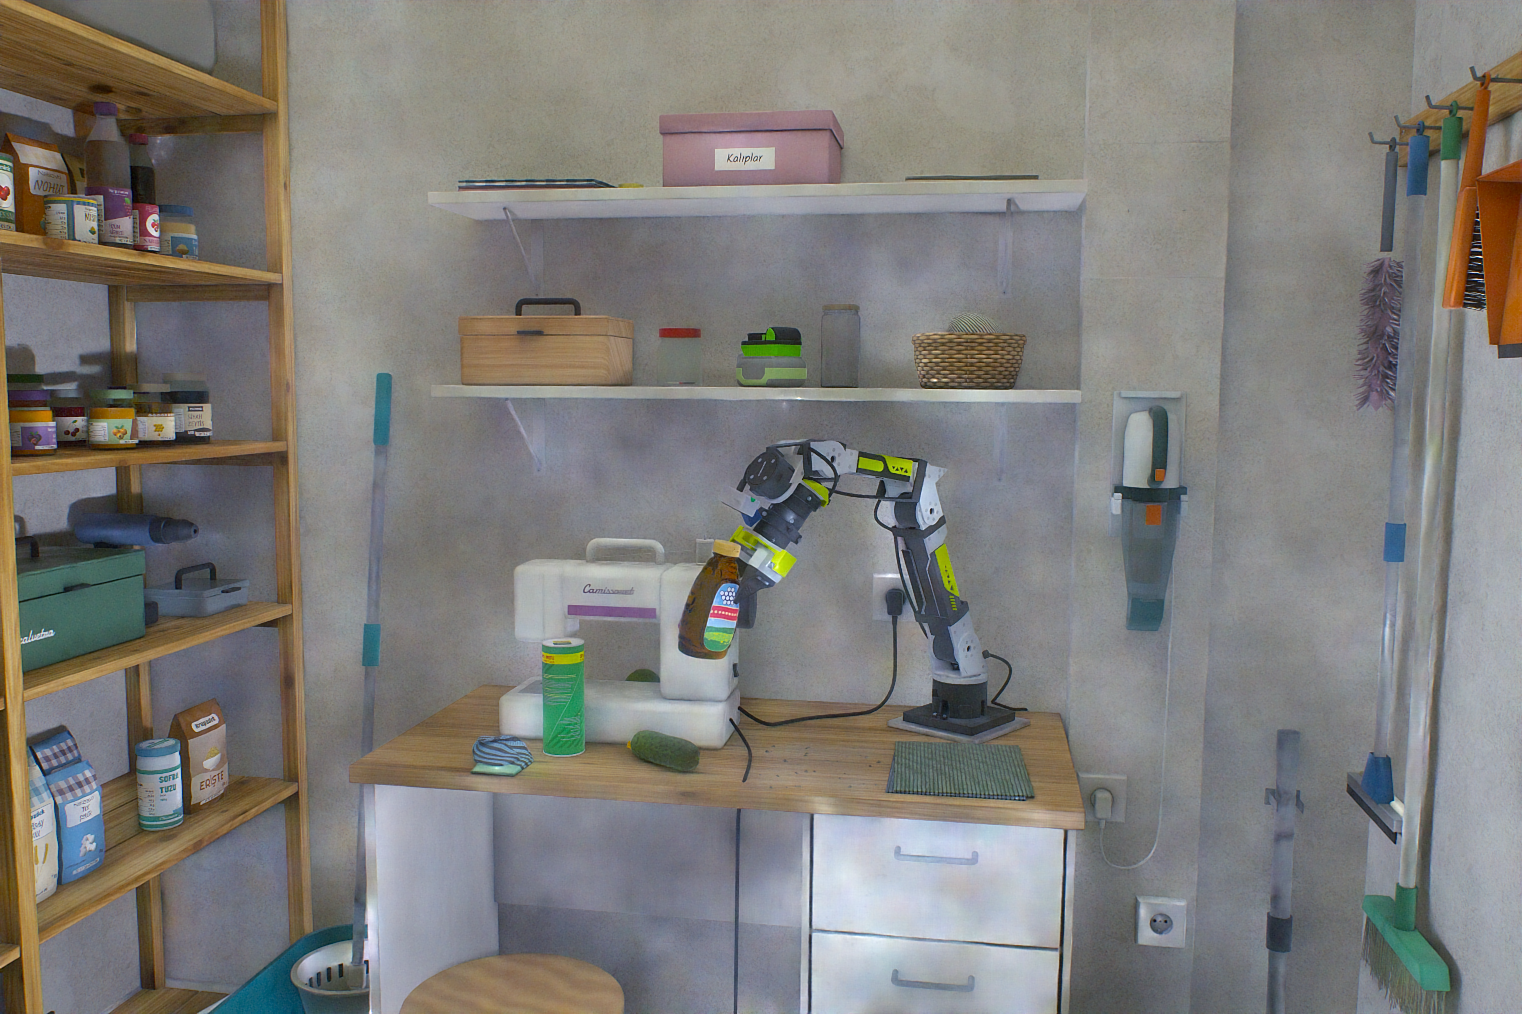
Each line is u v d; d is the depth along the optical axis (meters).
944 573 2.078
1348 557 2.178
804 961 1.873
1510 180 1.553
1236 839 2.259
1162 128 2.093
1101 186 2.119
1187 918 2.218
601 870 2.435
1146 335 2.131
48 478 2.339
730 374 2.329
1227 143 2.078
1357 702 2.200
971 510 2.280
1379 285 2.031
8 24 1.790
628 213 2.274
